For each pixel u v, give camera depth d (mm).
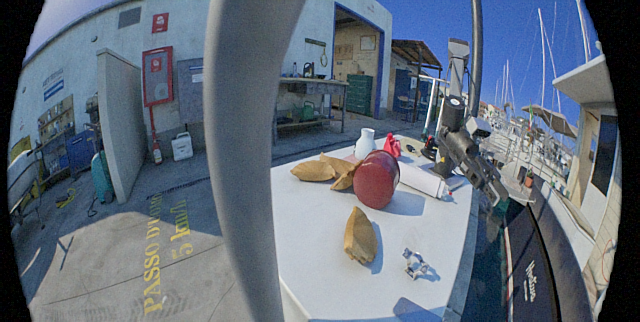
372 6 3867
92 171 859
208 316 613
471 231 958
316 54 3335
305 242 303
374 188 370
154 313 515
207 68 60
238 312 668
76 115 1253
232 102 66
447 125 349
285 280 236
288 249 287
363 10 3718
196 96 1999
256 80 65
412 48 5164
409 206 406
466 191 481
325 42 3368
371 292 222
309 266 261
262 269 114
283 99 3209
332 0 3076
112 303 412
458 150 323
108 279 501
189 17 1666
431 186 430
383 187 358
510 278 1356
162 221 1064
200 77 1949
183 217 1148
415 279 234
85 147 1393
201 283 748
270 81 71
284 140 2905
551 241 614
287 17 51
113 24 1344
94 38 1049
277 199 409
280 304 149
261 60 60
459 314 515
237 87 63
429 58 5942
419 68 4710
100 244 652
